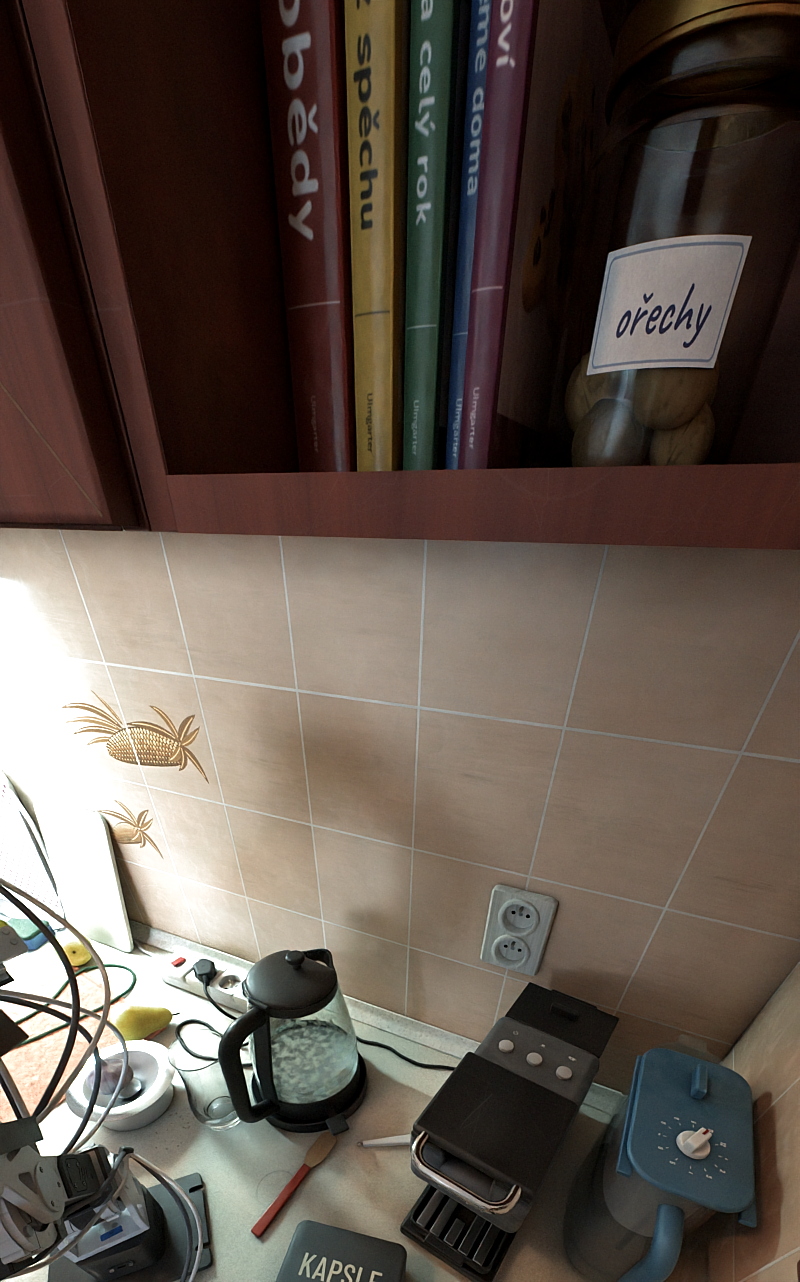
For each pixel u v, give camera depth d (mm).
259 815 689
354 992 854
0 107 158
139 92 170
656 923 540
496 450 248
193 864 821
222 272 212
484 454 242
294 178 211
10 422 215
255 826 706
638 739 439
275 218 224
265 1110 659
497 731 485
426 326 229
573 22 191
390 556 432
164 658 595
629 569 372
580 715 446
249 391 239
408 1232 584
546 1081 492
